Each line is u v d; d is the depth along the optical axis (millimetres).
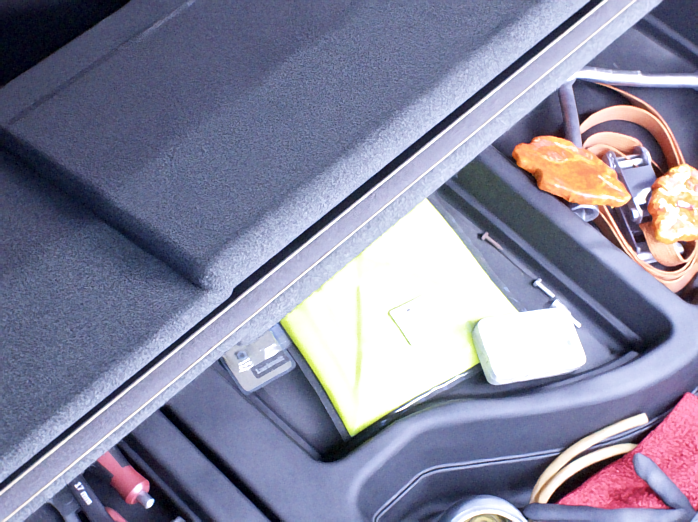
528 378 1054
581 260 1091
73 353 666
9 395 655
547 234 1106
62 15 1028
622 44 1276
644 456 1044
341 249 733
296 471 966
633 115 1215
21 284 724
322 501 955
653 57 1269
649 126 1214
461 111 756
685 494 1054
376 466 974
